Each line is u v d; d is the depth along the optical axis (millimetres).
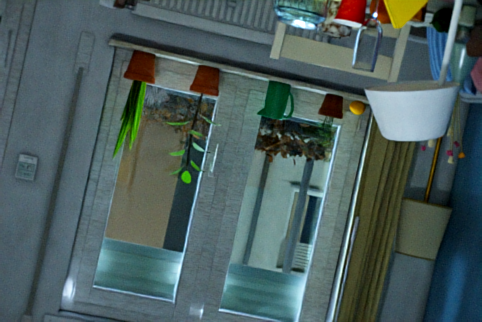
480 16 3253
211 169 5868
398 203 5754
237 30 5677
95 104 5722
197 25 5646
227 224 5934
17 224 5691
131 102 5650
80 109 5712
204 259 5945
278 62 5854
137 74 5617
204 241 5940
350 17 3005
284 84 5737
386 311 6002
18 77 5758
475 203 5678
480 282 5432
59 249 5728
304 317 6020
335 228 6044
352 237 5680
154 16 5613
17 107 5665
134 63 5637
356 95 5771
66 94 5698
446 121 2611
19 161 5661
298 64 5870
